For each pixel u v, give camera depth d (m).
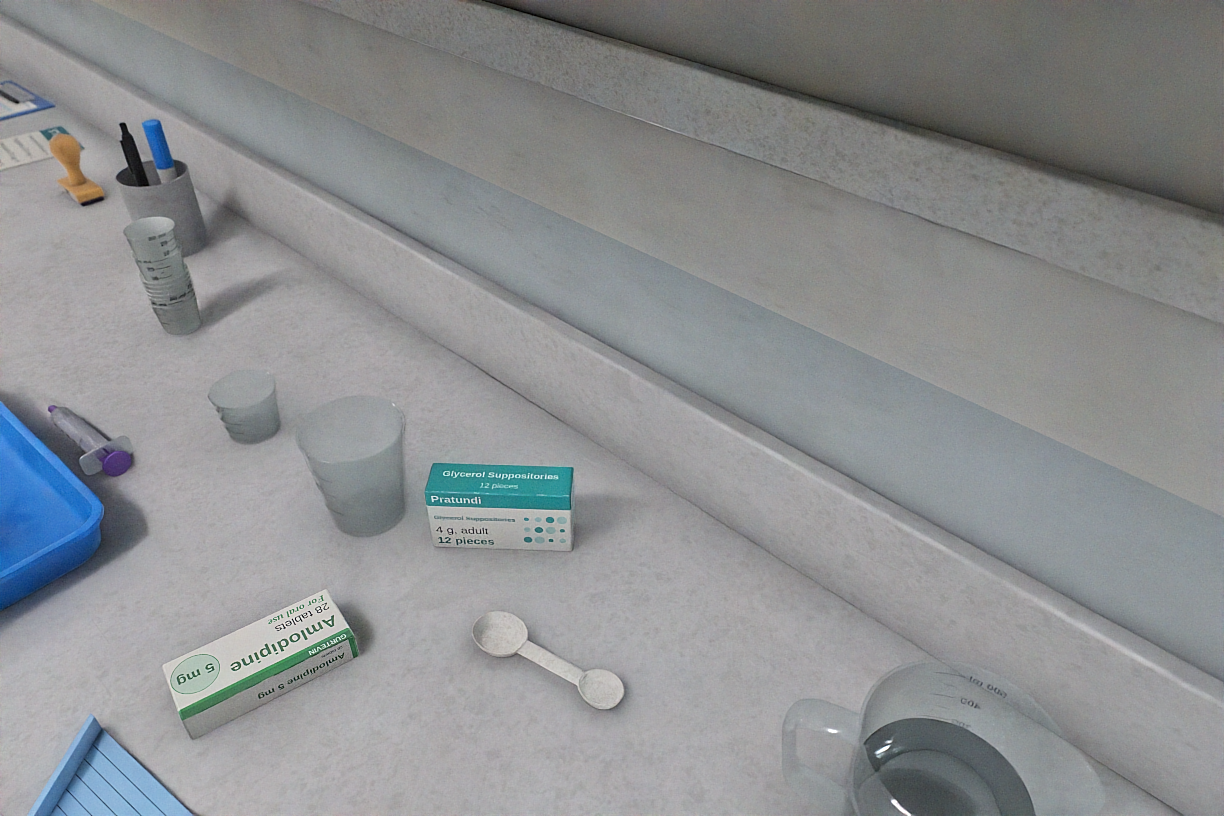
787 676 0.559
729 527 0.659
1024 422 0.468
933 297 0.472
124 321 0.872
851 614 0.597
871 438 0.547
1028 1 0.377
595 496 0.684
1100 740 0.506
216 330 0.860
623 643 0.579
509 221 0.706
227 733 0.528
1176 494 0.429
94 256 0.972
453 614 0.597
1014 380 0.461
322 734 0.528
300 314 0.883
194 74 0.994
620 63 0.535
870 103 0.448
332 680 0.557
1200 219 0.359
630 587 0.615
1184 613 0.454
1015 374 0.459
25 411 0.763
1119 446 0.438
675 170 0.559
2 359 0.823
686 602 0.605
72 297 0.907
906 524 0.538
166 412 0.763
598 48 0.542
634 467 0.710
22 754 0.518
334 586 0.615
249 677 0.534
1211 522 0.423
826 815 0.490
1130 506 0.448
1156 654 0.465
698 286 0.592
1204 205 0.366
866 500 0.554
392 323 0.870
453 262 0.783
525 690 0.551
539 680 0.557
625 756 0.517
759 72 0.484
